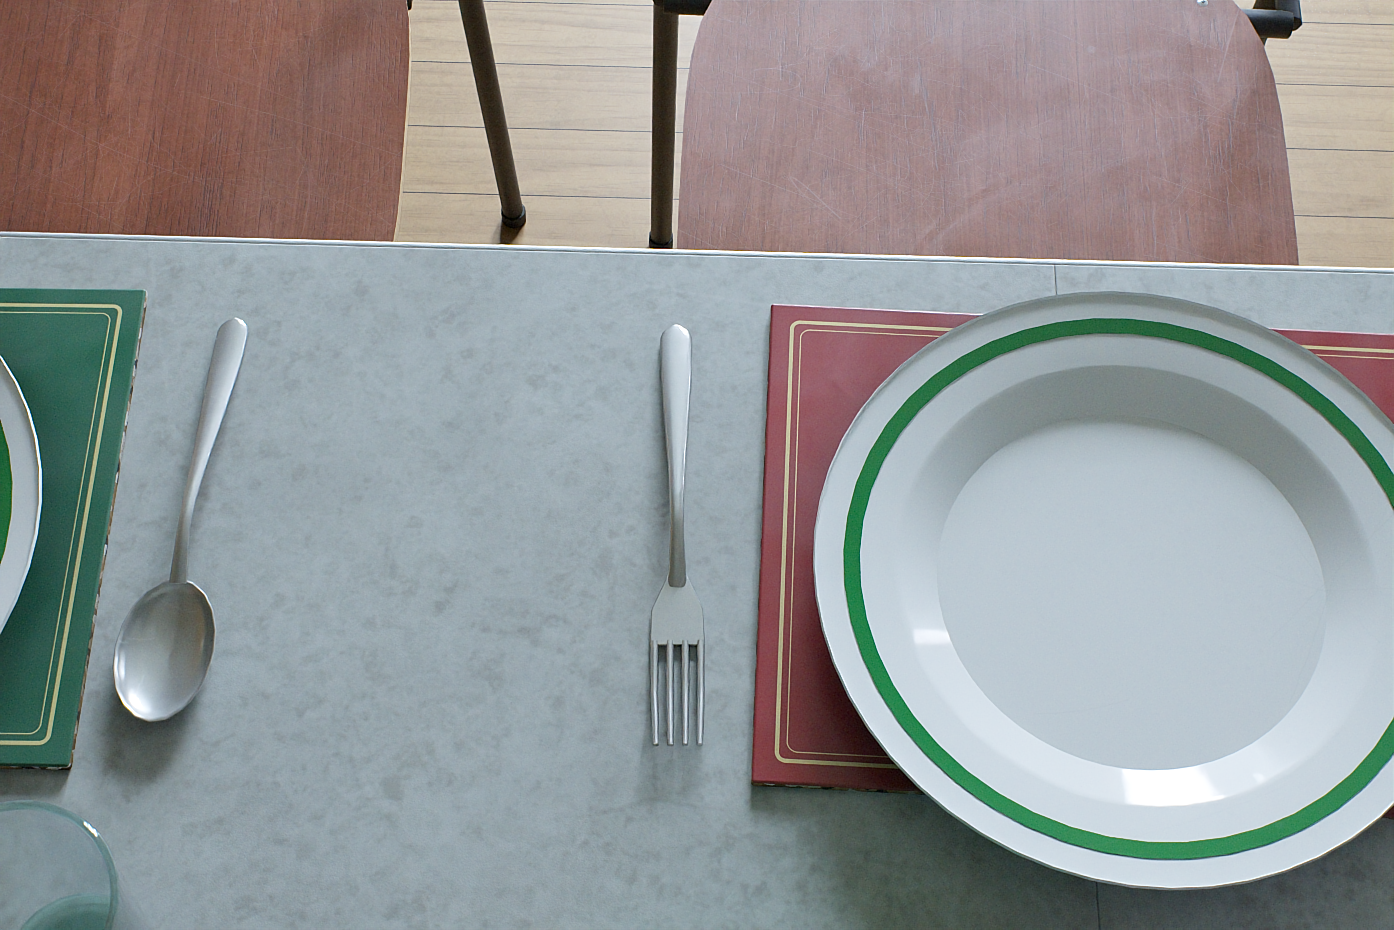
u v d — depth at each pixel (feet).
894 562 2.595
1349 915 2.454
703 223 4.075
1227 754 2.512
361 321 2.841
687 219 4.078
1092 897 2.462
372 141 4.164
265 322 2.839
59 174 4.128
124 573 2.656
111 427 2.740
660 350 2.810
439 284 2.872
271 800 2.512
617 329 2.839
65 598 2.620
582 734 2.556
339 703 2.573
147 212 4.085
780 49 4.289
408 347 2.822
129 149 4.159
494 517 2.699
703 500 2.713
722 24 4.316
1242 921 2.450
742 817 2.506
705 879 2.469
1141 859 2.401
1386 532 2.616
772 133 4.186
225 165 4.140
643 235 5.823
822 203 4.107
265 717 2.563
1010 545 2.646
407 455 2.742
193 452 2.696
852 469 2.642
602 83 6.081
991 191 4.128
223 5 4.336
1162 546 2.647
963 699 2.523
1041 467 2.700
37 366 2.784
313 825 2.497
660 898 2.457
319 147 4.160
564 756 2.542
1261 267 2.899
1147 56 4.289
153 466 2.731
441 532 2.687
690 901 2.456
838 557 2.583
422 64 6.110
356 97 4.219
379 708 2.570
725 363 2.814
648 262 2.892
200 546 2.675
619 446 2.751
